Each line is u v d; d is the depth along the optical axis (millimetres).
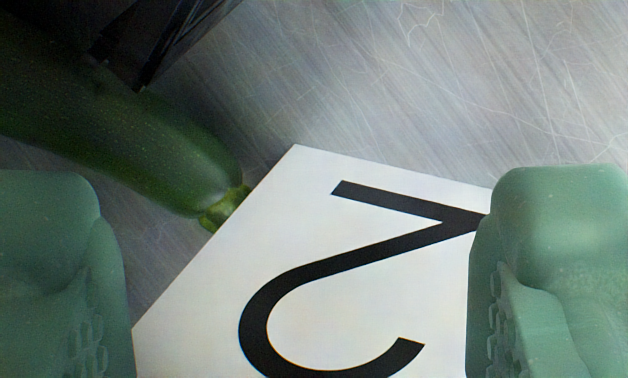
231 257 448
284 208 469
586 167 146
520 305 136
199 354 410
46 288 133
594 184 143
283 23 473
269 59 485
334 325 420
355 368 404
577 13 425
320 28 468
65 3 510
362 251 450
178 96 513
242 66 492
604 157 452
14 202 134
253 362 407
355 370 404
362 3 455
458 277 438
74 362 131
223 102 506
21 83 488
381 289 434
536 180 143
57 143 495
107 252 140
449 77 458
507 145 465
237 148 516
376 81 471
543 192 141
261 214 467
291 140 503
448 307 427
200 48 495
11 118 493
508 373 136
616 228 139
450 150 476
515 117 457
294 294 432
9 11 525
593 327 133
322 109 488
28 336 127
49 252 132
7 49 490
